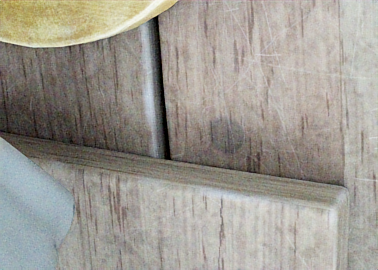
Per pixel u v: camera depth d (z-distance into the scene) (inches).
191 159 12.26
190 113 12.05
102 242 12.20
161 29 11.80
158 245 11.96
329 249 11.32
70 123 12.61
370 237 11.92
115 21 10.64
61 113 12.60
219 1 11.46
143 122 12.28
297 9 11.23
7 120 12.90
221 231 11.63
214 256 11.78
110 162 12.10
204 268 11.88
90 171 11.92
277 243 11.47
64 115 12.60
